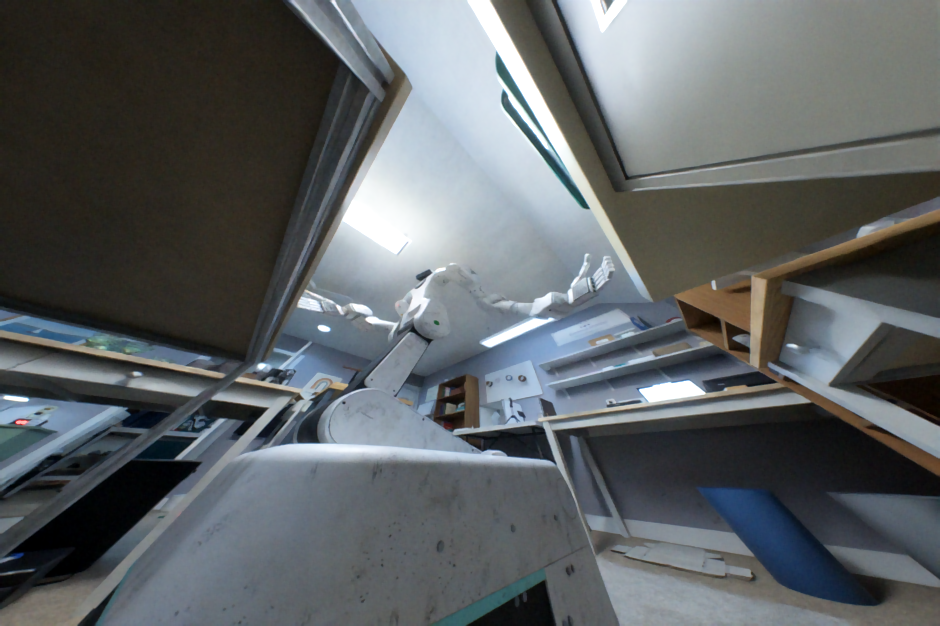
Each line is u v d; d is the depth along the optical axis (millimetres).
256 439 2194
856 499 647
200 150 274
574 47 149
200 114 246
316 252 400
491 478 267
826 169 98
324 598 124
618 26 118
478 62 892
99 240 386
